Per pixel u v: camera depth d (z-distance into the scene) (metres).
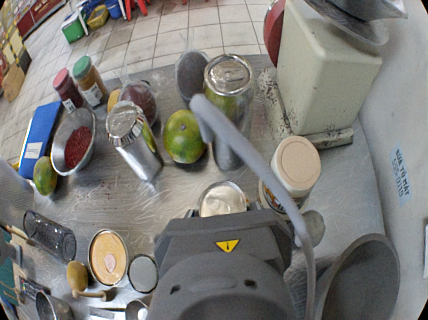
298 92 0.308
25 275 0.315
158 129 0.438
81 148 0.416
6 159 1.539
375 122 0.369
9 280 0.686
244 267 0.098
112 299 0.312
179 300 0.081
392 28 0.230
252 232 0.159
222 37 1.746
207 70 0.257
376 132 0.369
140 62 1.716
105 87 0.506
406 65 0.219
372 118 0.380
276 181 0.069
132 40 1.867
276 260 0.127
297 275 0.312
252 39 1.712
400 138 0.278
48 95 1.773
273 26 0.323
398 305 0.204
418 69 0.180
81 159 0.404
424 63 0.154
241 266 0.098
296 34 0.269
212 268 0.097
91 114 0.412
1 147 1.646
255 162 0.065
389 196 0.322
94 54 1.885
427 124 0.180
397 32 0.217
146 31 1.897
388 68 0.285
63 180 0.413
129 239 0.357
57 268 0.333
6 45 1.447
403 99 0.252
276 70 0.397
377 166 0.373
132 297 0.316
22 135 1.621
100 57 1.840
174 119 0.364
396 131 0.291
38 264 0.332
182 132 0.356
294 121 0.345
